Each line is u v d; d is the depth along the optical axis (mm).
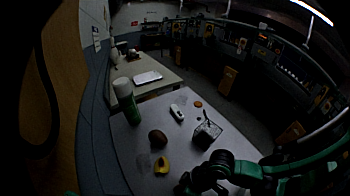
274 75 1597
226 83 1839
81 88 159
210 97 2035
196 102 548
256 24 2753
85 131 157
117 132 369
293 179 112
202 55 2555
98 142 211
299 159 79
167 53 4027
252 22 2833
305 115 812
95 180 111
